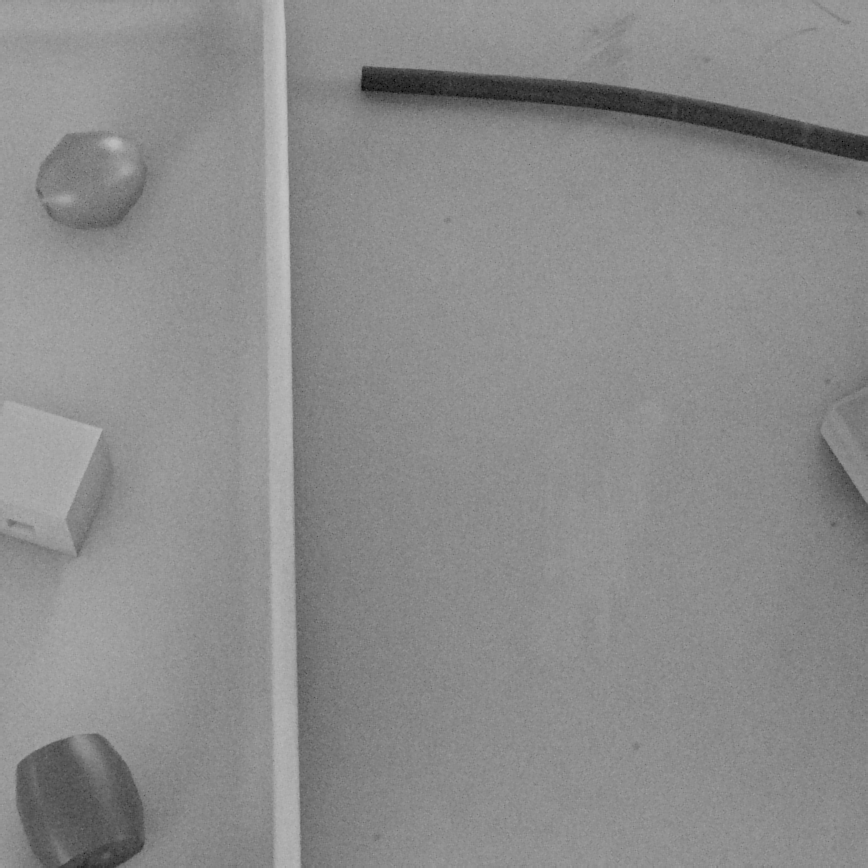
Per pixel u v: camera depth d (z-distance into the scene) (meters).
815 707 0.460
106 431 0.476
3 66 0.509
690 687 0.461
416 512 0.475
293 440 0.480
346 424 0.482
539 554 0.471
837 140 0.501
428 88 0.508
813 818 0.451
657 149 0.507
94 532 0.468
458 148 0.507
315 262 0.496
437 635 0.465
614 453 0.480
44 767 0.430
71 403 0.479
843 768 0.455
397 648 0.463
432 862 0.447
